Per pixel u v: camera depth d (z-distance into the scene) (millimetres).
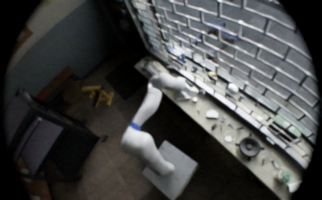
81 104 2376
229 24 2250
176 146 1599
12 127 988
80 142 1771
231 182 1283
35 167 1208
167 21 2770
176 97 789
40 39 1785
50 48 1956
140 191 1484
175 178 1067
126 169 1641
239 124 970
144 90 2110
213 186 1315
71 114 2343
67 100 2341
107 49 2584
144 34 1393
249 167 833
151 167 662
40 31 1720
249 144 871
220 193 1268
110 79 2436
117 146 1813
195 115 1096
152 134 1750
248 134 923
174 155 1149
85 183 1699
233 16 2320
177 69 1291
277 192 716
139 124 569
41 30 1721
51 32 1831
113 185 1594
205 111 1087
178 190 1022
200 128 1614
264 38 1922
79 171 1802
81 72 2535
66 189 1731
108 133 1944
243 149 856
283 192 702
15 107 1108
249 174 1266
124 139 504
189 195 1339
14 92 1922
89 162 1822
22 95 1144
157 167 693
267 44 1860
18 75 1838
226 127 988
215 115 1032
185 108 1147
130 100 2099
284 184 721
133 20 1186
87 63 2505
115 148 1808
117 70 2491
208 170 1395
